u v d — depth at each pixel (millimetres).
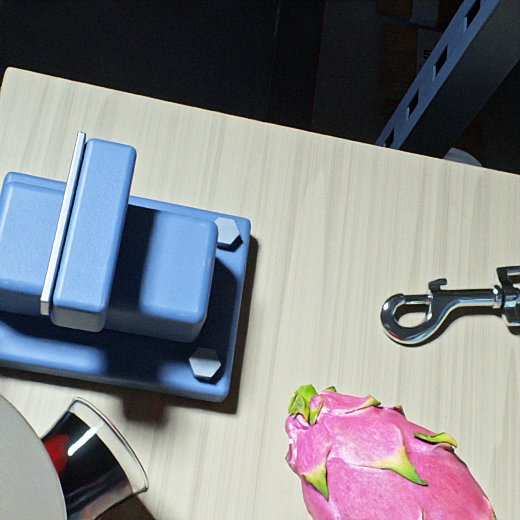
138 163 550
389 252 559
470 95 617
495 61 584
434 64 636
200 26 1681
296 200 560
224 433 501
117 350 490
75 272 432
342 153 578
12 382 491
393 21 1129
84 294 429
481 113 1105
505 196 589
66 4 1644
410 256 561
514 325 549
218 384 494
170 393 497
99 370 485
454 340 546
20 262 460
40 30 1616
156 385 490
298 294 538
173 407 501
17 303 469
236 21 1699
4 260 459
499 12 546
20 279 457
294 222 555
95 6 1654
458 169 589
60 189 517
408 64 1098
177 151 557
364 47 1108
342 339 534
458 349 545
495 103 1113
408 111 681
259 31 1701
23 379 492
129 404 498
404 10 1125
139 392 501
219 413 505
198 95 1629
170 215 485
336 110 1069
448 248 568
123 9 1663
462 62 588
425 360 538
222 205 550
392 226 566
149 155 553
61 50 1610
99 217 444
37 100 552
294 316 533
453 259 566
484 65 589
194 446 496
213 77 1648
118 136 553
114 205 447
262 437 505
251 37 1693
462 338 548
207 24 1685
